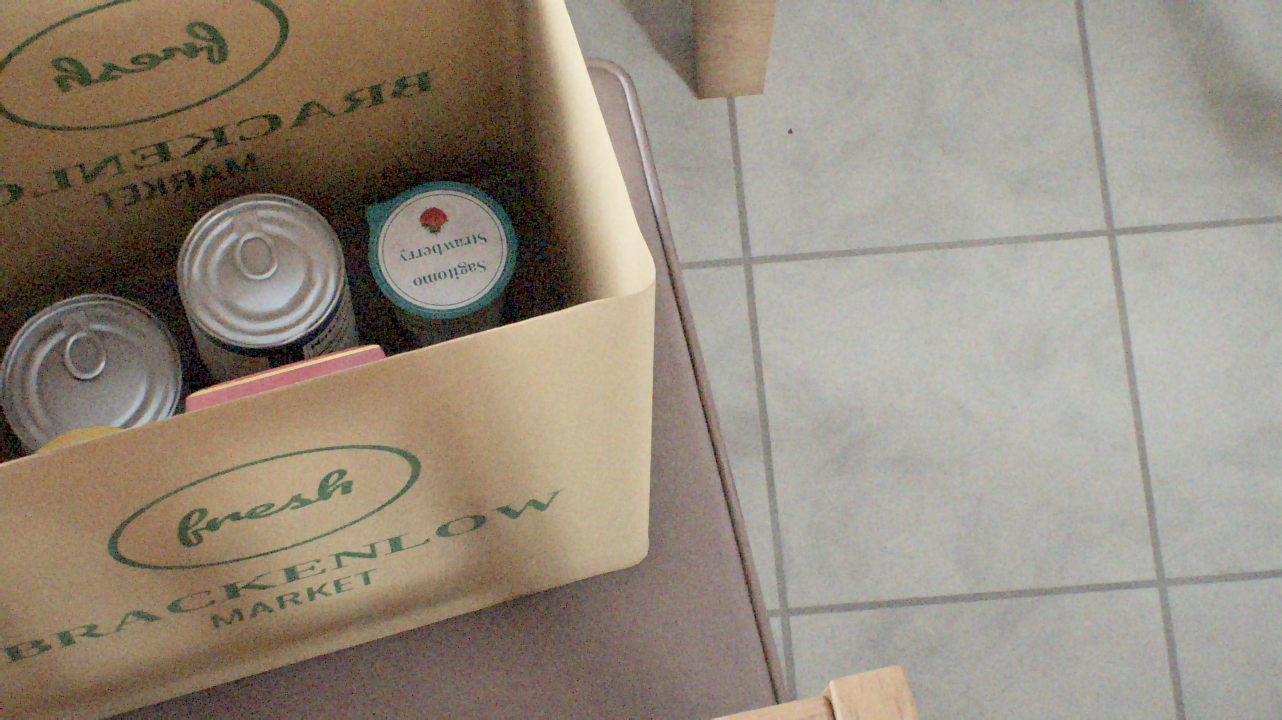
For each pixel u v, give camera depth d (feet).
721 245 7.206
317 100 5.126
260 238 5.179
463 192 5.319
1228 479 7.035
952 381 7.105
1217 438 7.064
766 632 5.346
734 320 7.150
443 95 5.238
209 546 4.697
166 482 4.415
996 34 7.372
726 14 6.927
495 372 4.394
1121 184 7.255
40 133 4.961
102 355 5.361
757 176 7.259
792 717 3.785
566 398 4.566
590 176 4.673
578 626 5.344
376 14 4.921
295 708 5.303
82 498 4.380
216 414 4.244
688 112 7.309
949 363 7.118
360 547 4.894
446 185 5.323
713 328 7.143
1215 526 7.001
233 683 5.316
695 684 5.312
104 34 4.739
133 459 4.304
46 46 4.723
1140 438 7.064
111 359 5.366
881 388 7.099
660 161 7.271
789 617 6.934
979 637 6.921
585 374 4.503
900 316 7.153
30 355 5.370
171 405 5.342
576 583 5.368
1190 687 6.887
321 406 4.324
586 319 4.315
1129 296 7.169
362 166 5.392
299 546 4.810
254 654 5.222
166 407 5.340
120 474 4.340
